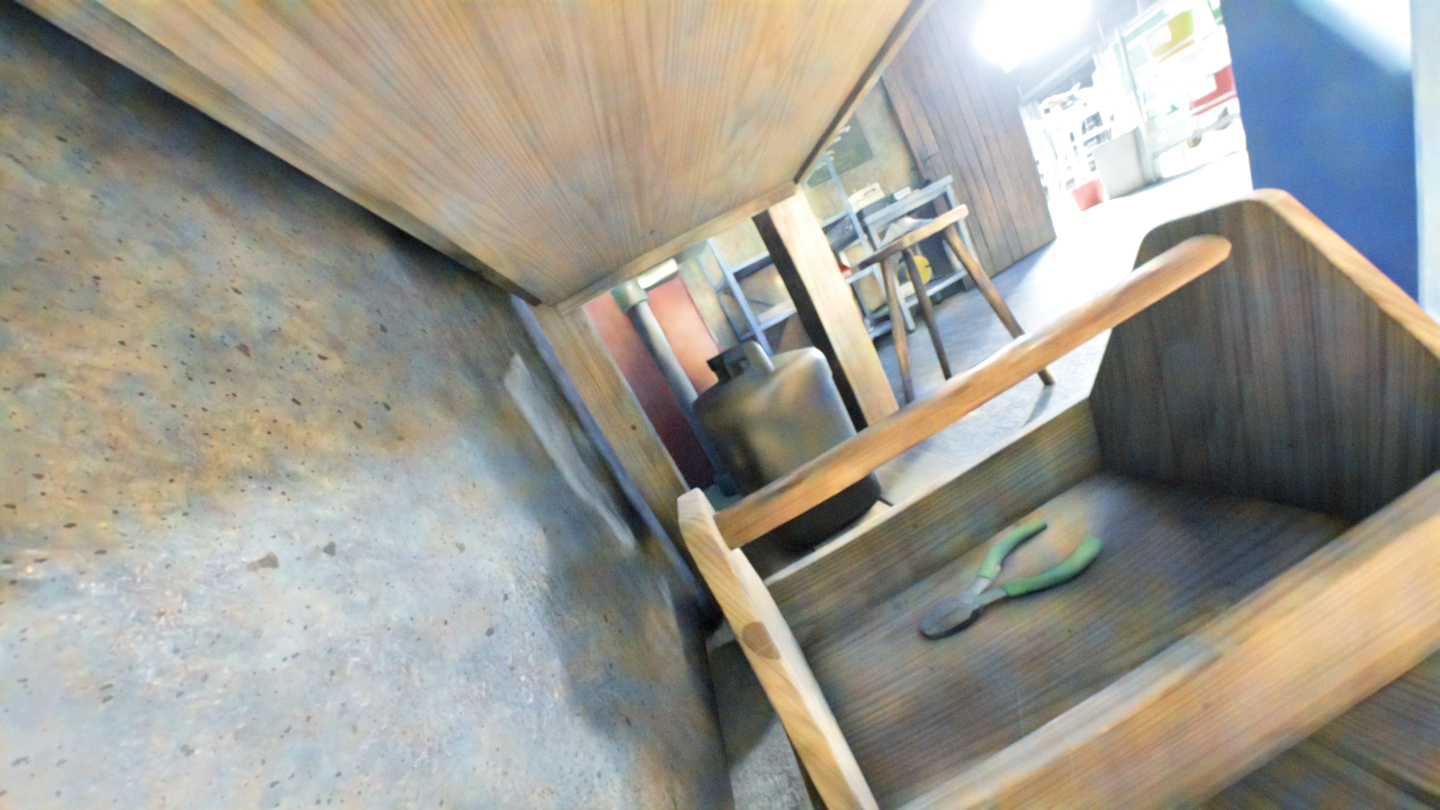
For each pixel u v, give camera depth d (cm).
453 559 21.5
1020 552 29.1
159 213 14.4
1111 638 20.3
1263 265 17.3
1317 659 12.7
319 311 20.9
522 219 31.4
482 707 17.7
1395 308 14.4
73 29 9.9
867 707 24.6
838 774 13.9
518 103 20.2
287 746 10.3
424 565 19.2
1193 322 21.2
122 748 7.6
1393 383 15.2
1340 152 21.9
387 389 23.5
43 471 8.5
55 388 9.4
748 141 38.9
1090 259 155.6
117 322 11.4
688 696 43.9
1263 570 18.9
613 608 38.8
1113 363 26.9
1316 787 12.7
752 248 227.1
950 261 211.0
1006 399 87.5
